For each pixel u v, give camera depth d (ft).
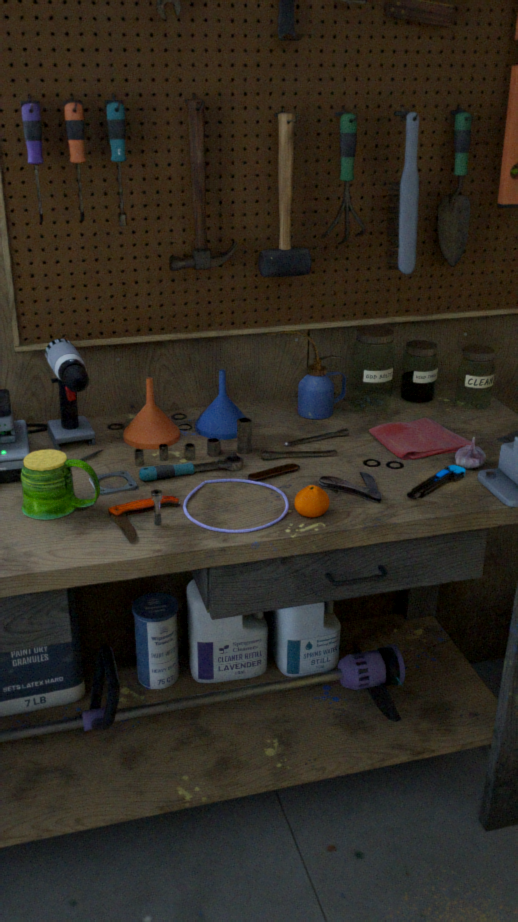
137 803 5.961
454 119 6.159
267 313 6.381
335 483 5.399
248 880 6.382
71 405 5.881
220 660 6.951
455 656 7.388
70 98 5.441
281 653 7.082
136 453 5.674
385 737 6.540
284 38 5.480
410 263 6.189
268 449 5.963
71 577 4.669
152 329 6.197
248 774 6.203
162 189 5.818
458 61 5.998
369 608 7.904
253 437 6.132
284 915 6.136
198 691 6.964
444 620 8.212
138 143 5.658
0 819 5.828
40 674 6.595
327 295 6.450
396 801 7.047
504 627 8.462
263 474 5.559
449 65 5.992
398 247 6.318
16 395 6.211
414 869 6.483
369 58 5.829
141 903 6.205
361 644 7.516
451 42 5.932
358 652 7.095
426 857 6.577
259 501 5.315
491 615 8.349
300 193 6.080
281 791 7.124
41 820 5.824
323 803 7.020
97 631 7.218
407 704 6.860
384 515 5.183
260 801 7.030
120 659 7.300
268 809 6.960
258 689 6.495
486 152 6.324
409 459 5.853
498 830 6.806
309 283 6.373
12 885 6.321
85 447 5.955
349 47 5.765
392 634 7.644
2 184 5.540
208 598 5.166
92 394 6.361
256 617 7.066
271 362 6.640
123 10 5.319
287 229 6.013
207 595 5.156
